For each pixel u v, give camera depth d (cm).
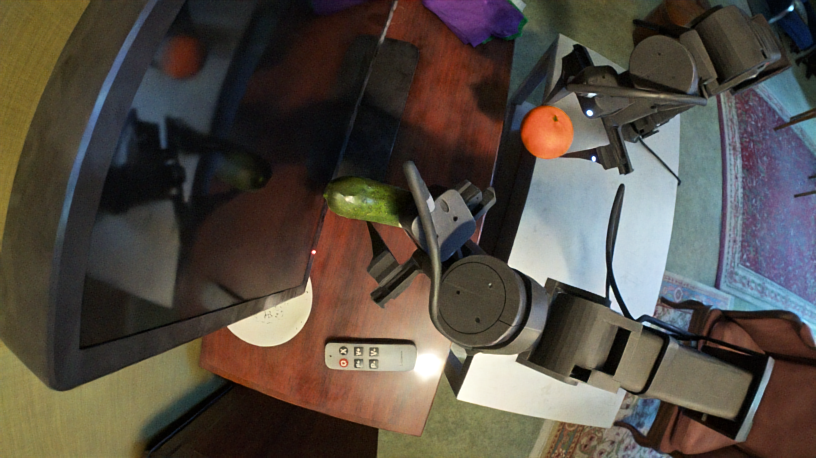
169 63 10.8
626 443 111.8
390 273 31.5
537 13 127.0
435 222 23.1
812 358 52.4
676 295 117.0
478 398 58.8
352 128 56.5
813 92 132.9
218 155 17.5
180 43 10.9
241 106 18.3
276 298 36.0
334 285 56.1
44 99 7.7
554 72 63.8
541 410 58.6
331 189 31.7
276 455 53.3
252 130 20.8
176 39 10.6
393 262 32.0
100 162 8.8
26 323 7.1
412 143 58.0
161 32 9.4
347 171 55.9
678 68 17.0
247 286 27.1
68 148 7.5
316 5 22.9
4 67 11.7
